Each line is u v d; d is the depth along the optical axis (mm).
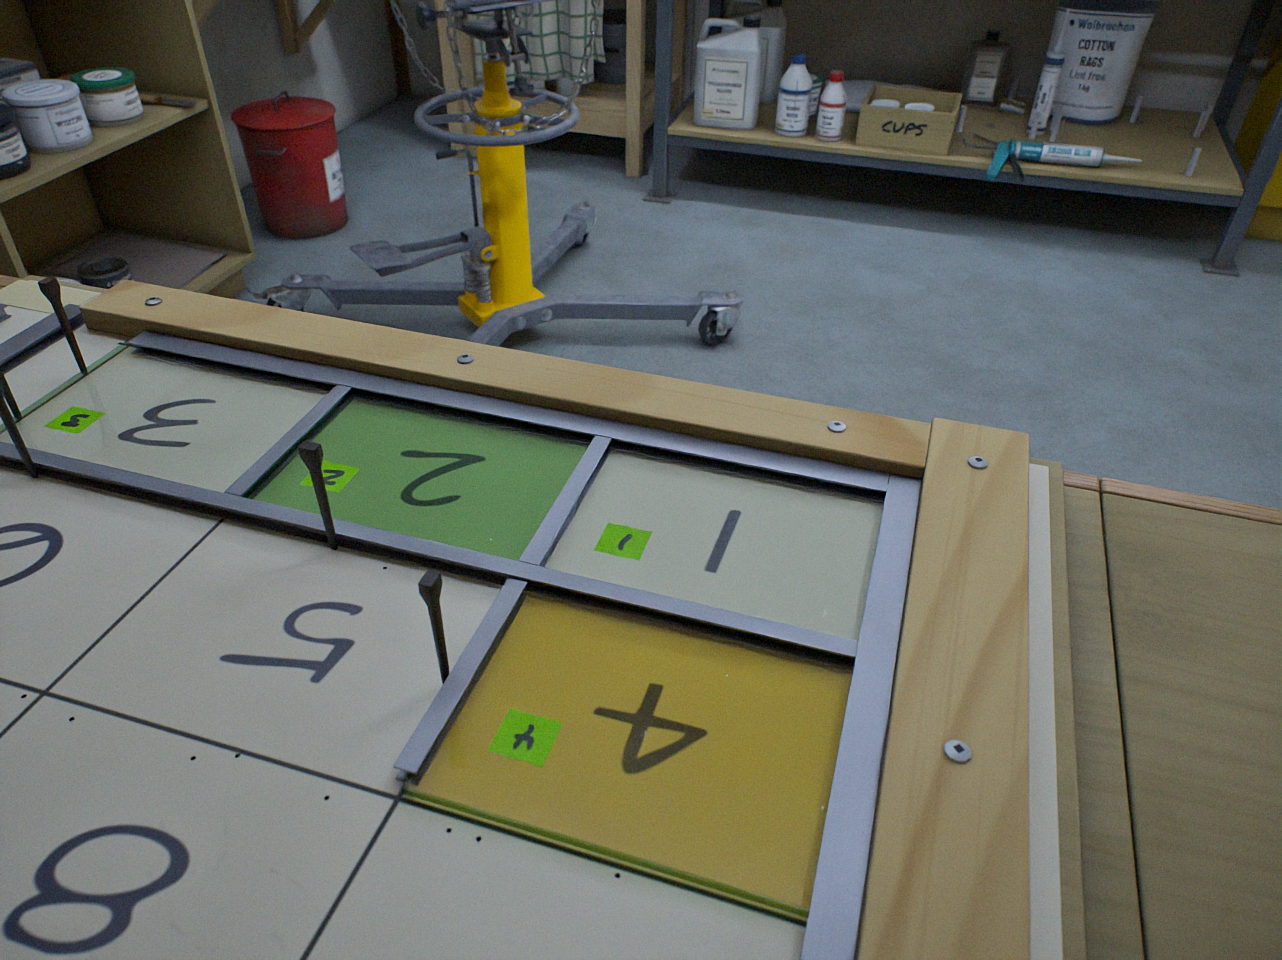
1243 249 2705
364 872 252
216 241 2431
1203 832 284
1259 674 331
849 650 305
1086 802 291
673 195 2983
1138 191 2549
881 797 257
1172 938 259
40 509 366
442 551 340
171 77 2189
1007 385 2150
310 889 248
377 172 3126
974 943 227
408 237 2740
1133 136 2783
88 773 275
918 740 271
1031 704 297
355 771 276
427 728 280
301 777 274
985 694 284
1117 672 332
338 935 239
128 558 345
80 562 343
